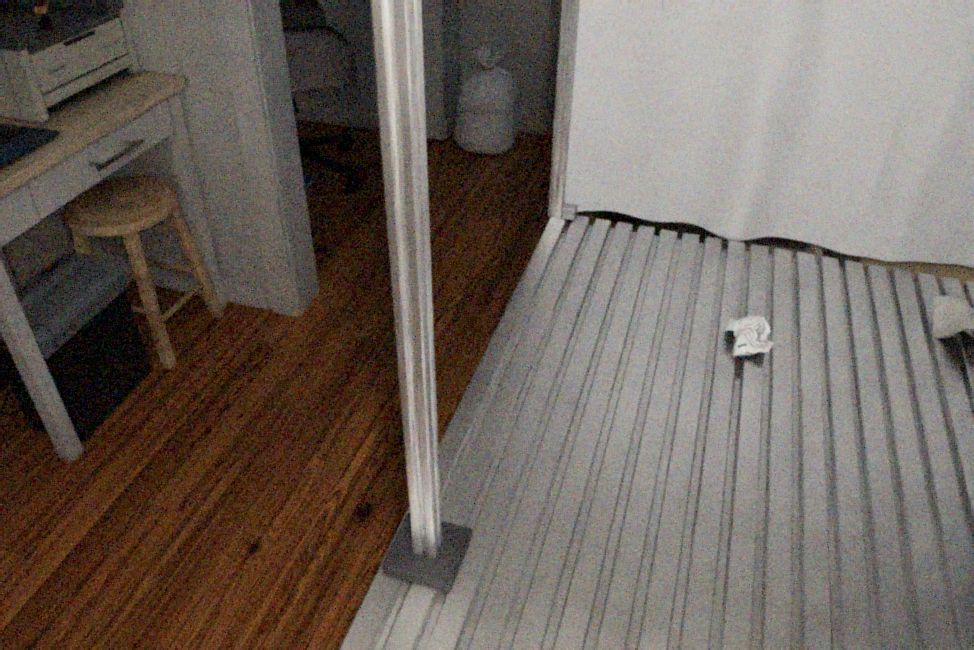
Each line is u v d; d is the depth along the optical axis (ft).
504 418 2.613
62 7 6.360
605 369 2.819
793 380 2.841
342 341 7.697
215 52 6.488
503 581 2.110
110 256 8.373
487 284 8.514
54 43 5.803
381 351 7.582
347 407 6.953
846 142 3.225
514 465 2.446
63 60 5.921
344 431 6.716
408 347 1.693
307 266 7.953
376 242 9.176
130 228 6.559
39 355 5.799
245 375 7.274
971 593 2.079
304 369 7.355
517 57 11.056
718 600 2.111
